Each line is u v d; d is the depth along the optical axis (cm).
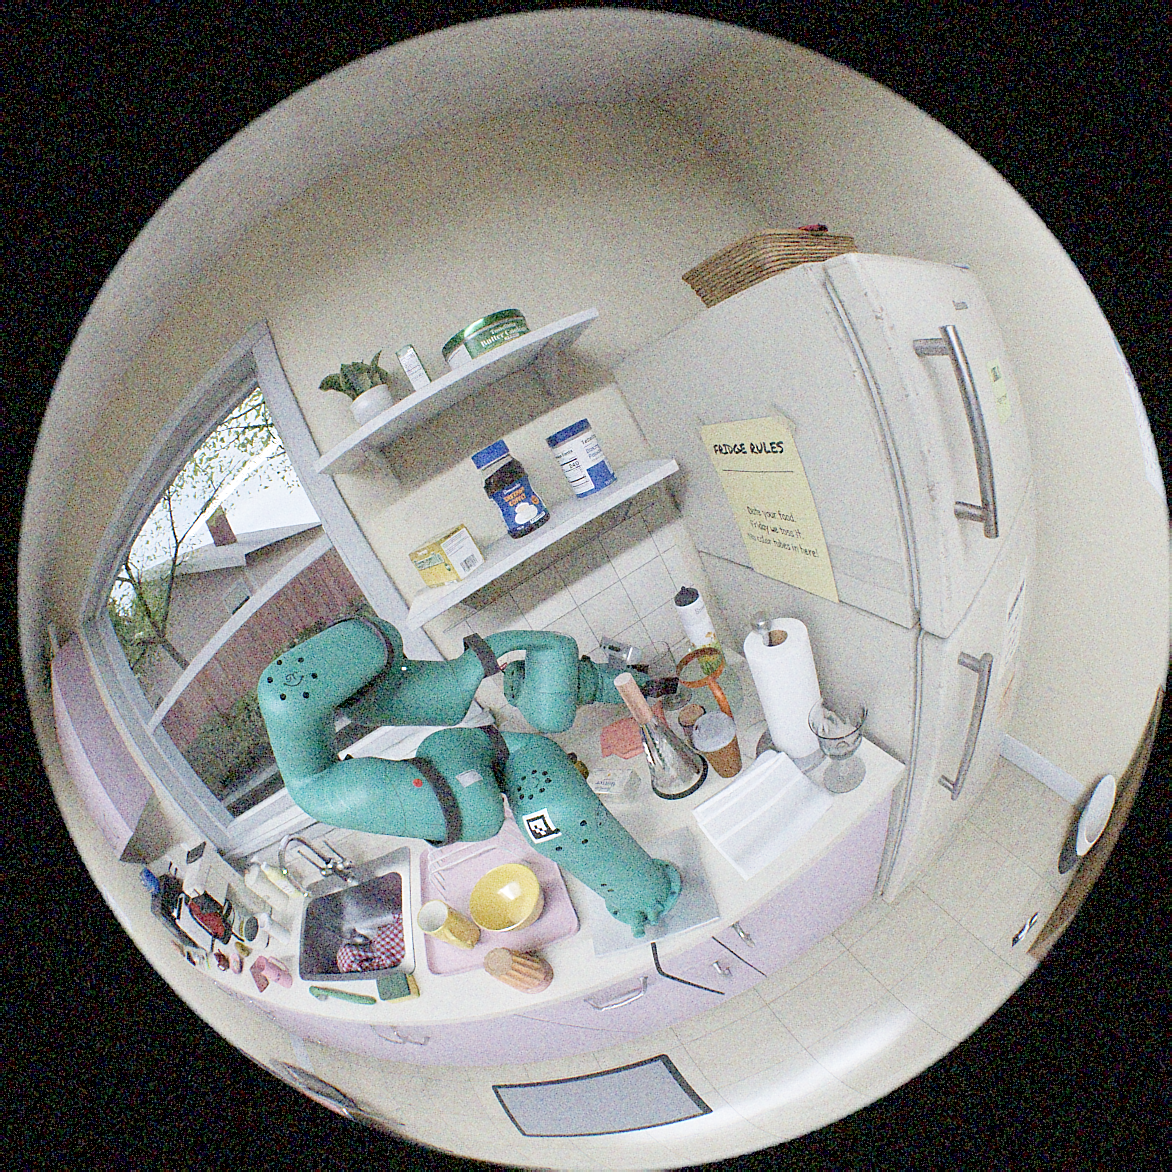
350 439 55.1
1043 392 35.9
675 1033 72.8
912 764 53.9
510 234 68.3
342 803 32.3
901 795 58.4
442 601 65.7
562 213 69.5
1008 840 59.3
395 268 63.4
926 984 36.0
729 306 41.3
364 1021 35.3
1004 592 43.6
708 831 58.3
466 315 71.9
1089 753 33.1
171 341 42.1
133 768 54.4
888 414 31.2
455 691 49.3
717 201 77.0
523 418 81.3
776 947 64.4
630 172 68.8
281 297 55.3
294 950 54.9
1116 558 23.1
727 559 84.6
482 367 58.7
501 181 62.1
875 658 53.1
